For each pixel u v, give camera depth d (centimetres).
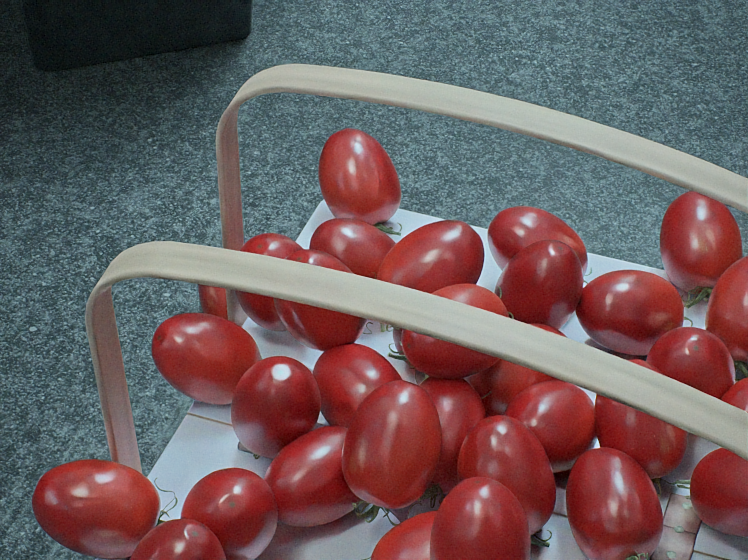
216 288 136.1
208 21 167.0
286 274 81.9
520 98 163.2
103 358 89.7
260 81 95.8
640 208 151.2
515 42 170.2
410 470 91.1
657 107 162.4
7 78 164.4
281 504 93.5
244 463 100.1
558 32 171.6
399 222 116.6
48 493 92.2
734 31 172.2
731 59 168.5
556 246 103.3
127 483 92.6
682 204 110.5
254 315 104.7
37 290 142.1
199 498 89.7
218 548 87.2
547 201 151.7
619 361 79.3
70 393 133.3
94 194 151.6
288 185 152.9
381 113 161.1
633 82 165.4
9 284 142.6
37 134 157.9
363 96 93.0
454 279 99.6
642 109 162.1
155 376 134.8
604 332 104.2
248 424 95.6
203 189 152.3
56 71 165.4
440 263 99.3
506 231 108.0
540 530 95.8
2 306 140.6
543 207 151.1
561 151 157.1
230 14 167.3
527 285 103.0
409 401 91.6
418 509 97.7
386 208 113.5
